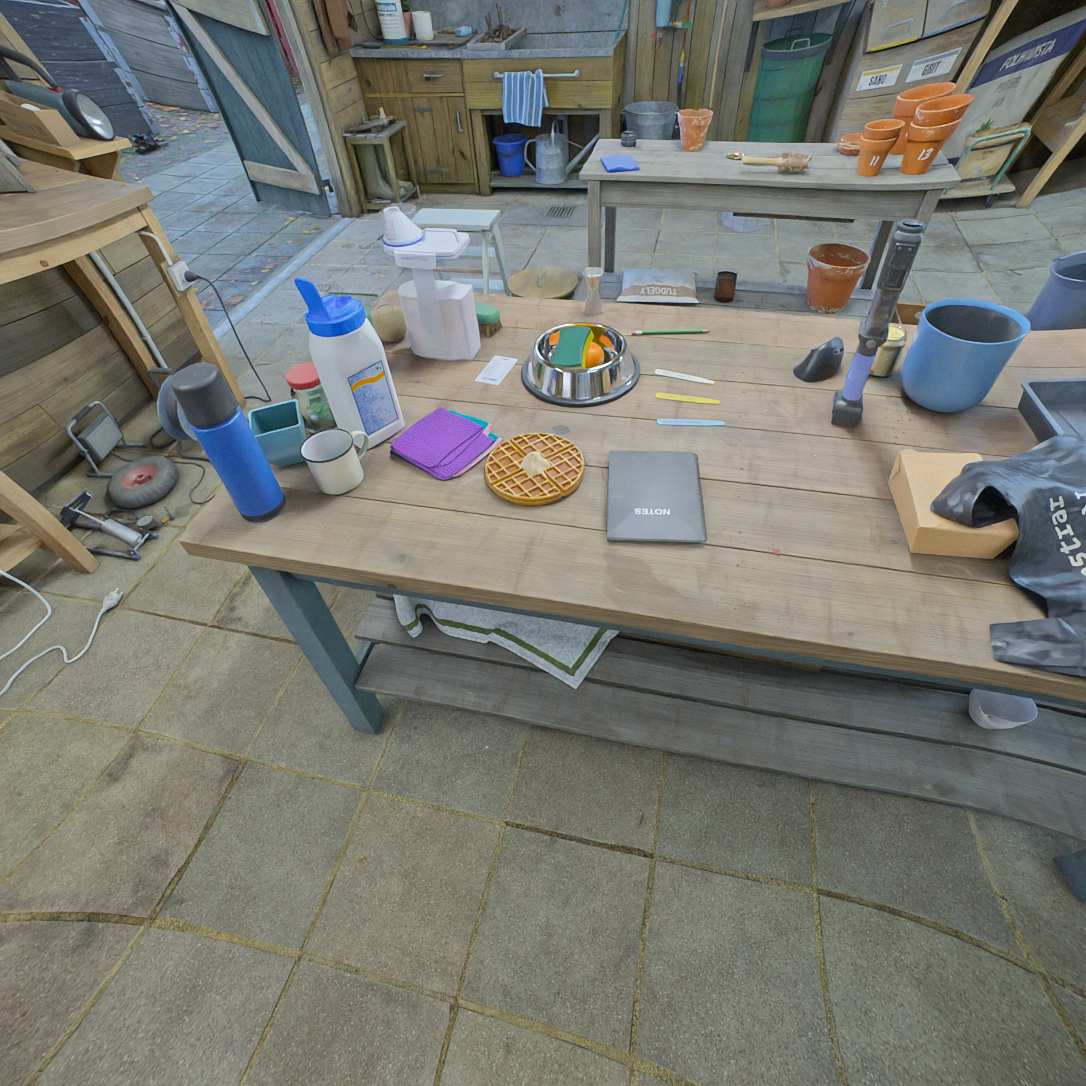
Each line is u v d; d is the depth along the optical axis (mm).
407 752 1553
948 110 1845
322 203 4114
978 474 863
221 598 1928
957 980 1202
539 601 879
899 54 3358
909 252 866
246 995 1227
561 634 1476
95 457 2324
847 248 2403
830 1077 1120
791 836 1368
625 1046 1137
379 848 1397
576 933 1262
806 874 1313
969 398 1057
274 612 1879
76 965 1304
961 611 820
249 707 1661
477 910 1300
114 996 1263
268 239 4006
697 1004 1171
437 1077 1129
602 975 1209
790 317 1378
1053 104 3765
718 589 867
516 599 889
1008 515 847
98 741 1612
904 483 925
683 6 3745
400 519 997
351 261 3661
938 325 1115
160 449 2481
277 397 2692
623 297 2526
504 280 2835
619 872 1339
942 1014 1174
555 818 1426
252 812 1464
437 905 1310
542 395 1201
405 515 1002
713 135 4170
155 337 2703
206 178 5022
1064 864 1308
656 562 907
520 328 1403
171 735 1612
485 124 4024
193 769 1544
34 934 1351
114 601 1907
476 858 1373
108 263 2462
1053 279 2640
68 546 1937
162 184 4916
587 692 1378
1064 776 1208
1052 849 1343
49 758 1592
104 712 1668
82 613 1912
